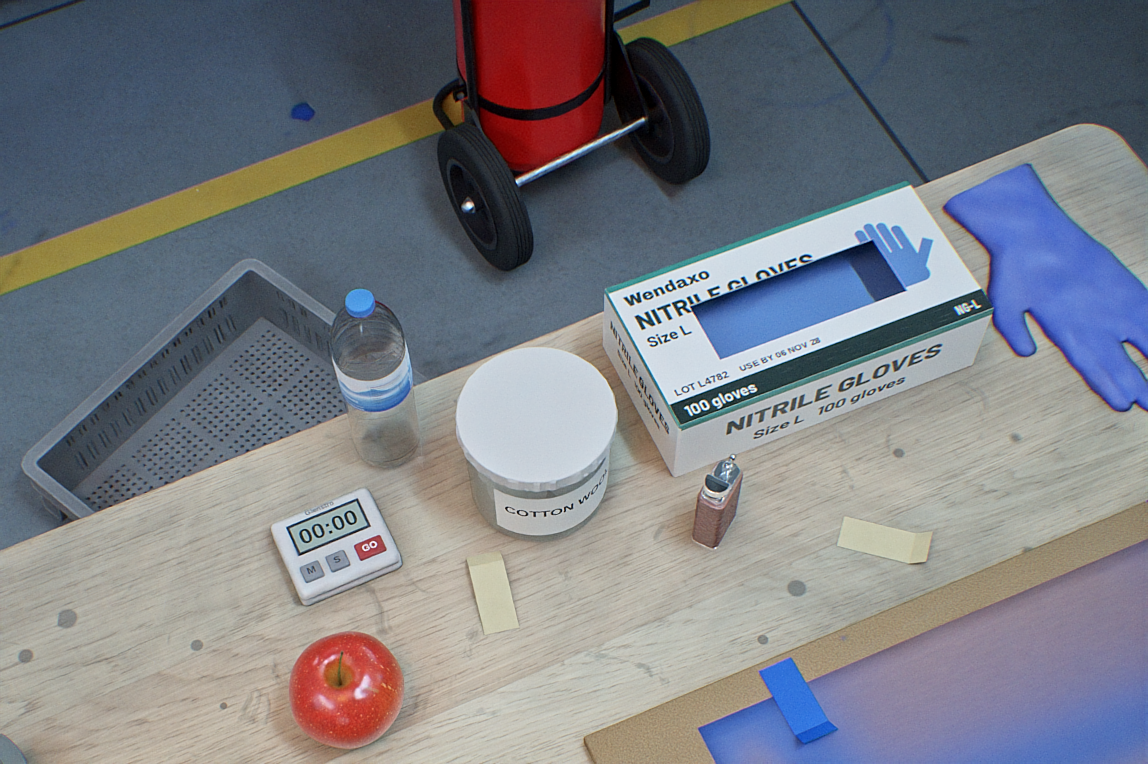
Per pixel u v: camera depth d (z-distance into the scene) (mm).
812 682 1080
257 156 2279
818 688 1078
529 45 1954
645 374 1136
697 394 1114
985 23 2332
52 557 1158
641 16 2367
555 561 1139
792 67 2311
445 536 1152
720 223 2191
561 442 1074
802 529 1142
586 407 1086
